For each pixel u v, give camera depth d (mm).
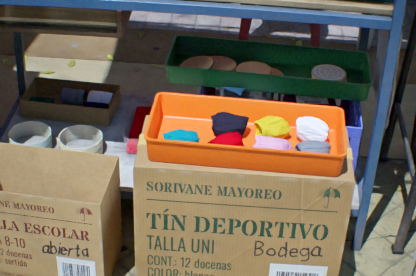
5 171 2078
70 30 1926
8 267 1998
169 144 1743
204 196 1795
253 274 1919
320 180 1751
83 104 2462
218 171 1761
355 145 2072
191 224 1843
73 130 2281
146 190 1797
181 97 1904
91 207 1845
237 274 1922
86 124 2373
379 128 1956
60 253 1942
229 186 1775
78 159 2022
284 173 1762
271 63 2309
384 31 2136
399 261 2149
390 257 2162
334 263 1884
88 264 1949
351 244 2190
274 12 1809
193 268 1920
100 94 2428
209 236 1860
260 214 1814
